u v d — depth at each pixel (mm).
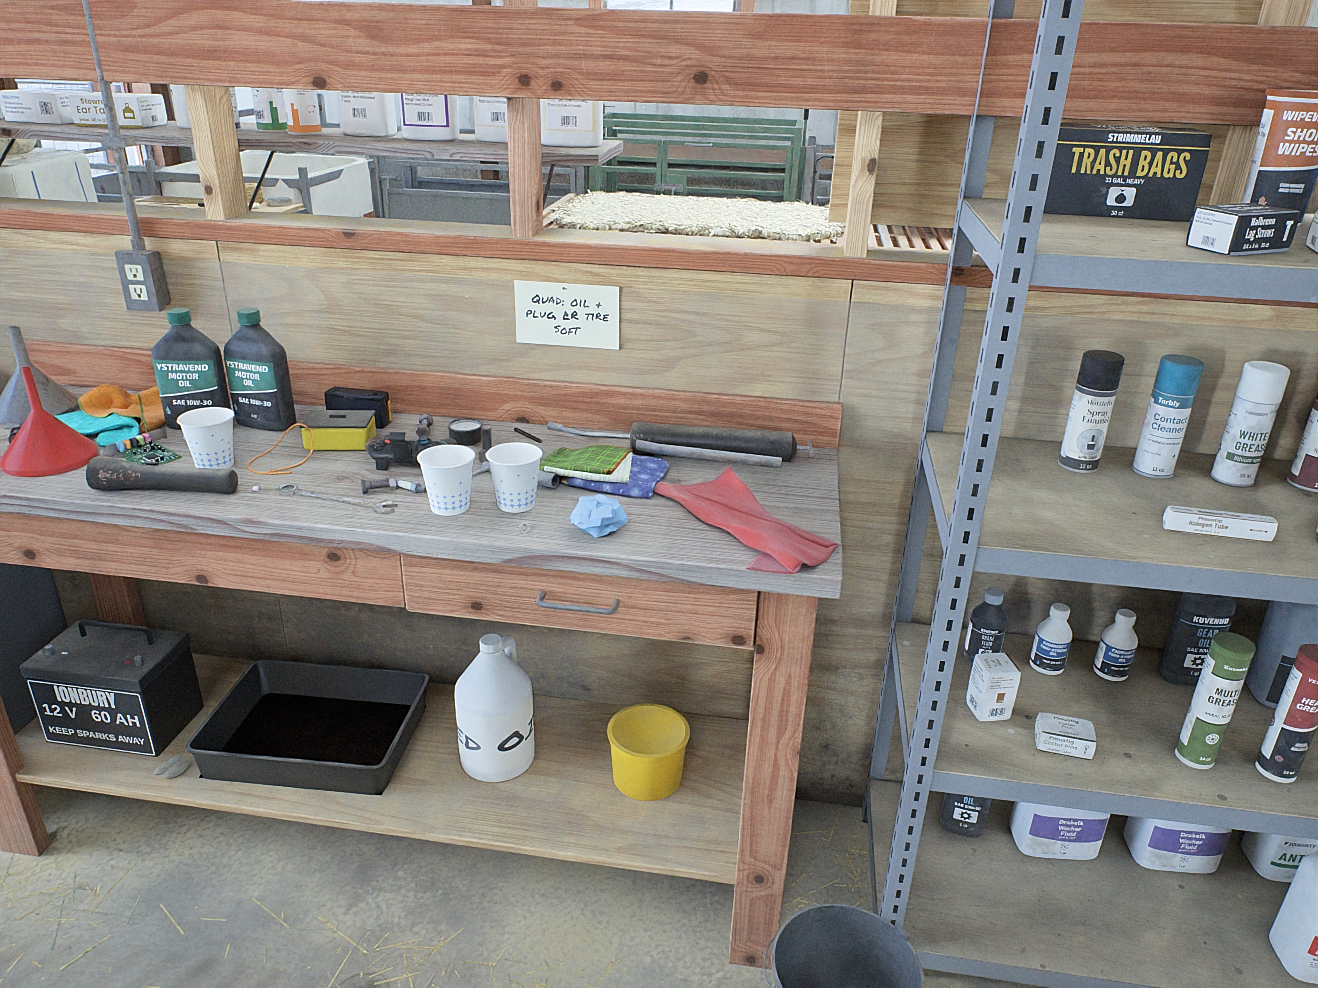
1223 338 1642
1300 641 1673
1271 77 1444
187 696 2068
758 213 4278
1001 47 1482
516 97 1629
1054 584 1889
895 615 1927
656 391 1822
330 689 2165
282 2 1619
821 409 1786
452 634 2175
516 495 1531
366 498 1582
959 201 1594
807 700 2101
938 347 1682
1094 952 1760
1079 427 1605
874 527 1897
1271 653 1719
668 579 1436
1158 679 1813
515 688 1891
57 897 1930
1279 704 1545
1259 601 1837
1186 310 1632
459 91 1636
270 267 1859
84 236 1893
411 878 1996
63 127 1943
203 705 2131
